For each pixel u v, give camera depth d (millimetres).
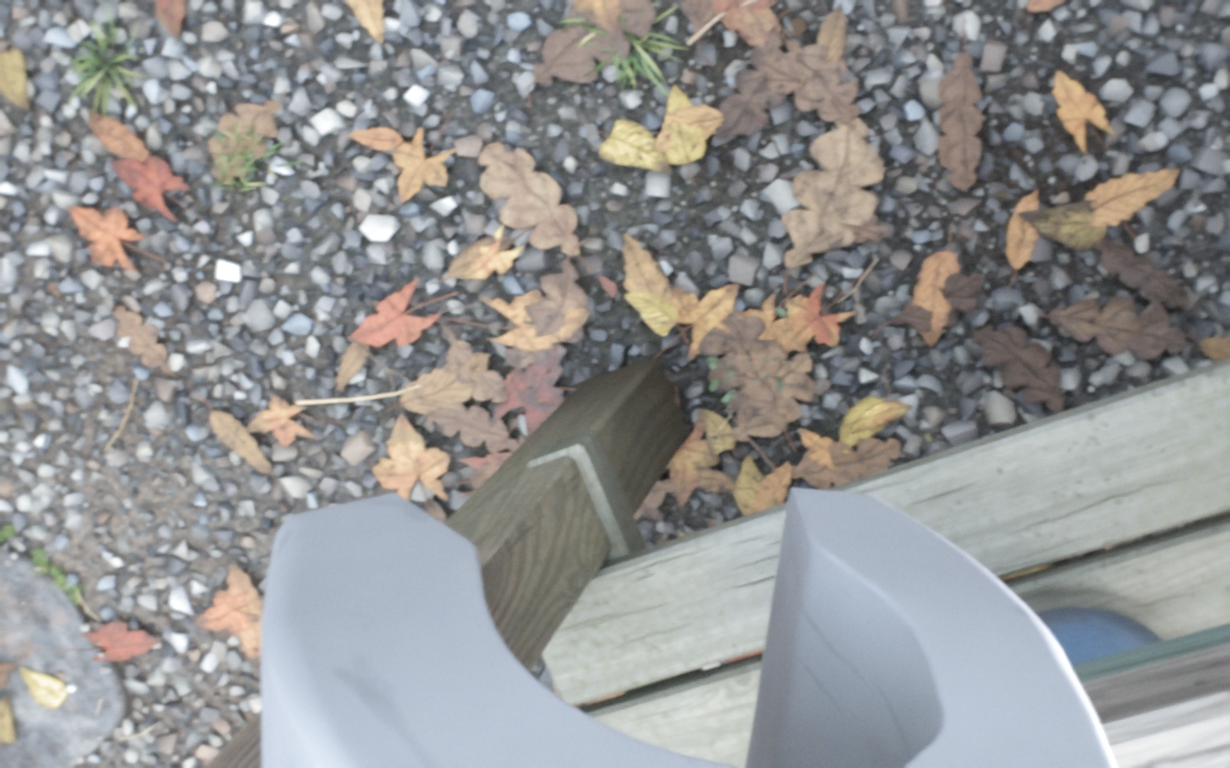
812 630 212
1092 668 431
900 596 195
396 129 1172
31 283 1274
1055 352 1110
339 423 1246
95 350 1275
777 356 1143
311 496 1259
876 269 1123
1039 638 188
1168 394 839
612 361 1179
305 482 1263
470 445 1216
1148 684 313
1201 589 863
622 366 1179
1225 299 1069
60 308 1270
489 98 1145
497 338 1186
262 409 1254
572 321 1170
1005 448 866
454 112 1159
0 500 1328
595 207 1152
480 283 1186
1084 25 1049
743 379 1153
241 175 1199
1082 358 1107
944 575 203
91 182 1232
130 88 1211
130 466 1298
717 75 1110
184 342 1258
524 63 1138
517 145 1154
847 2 1076
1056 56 1058
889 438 1152
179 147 1211
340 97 1176
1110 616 866
